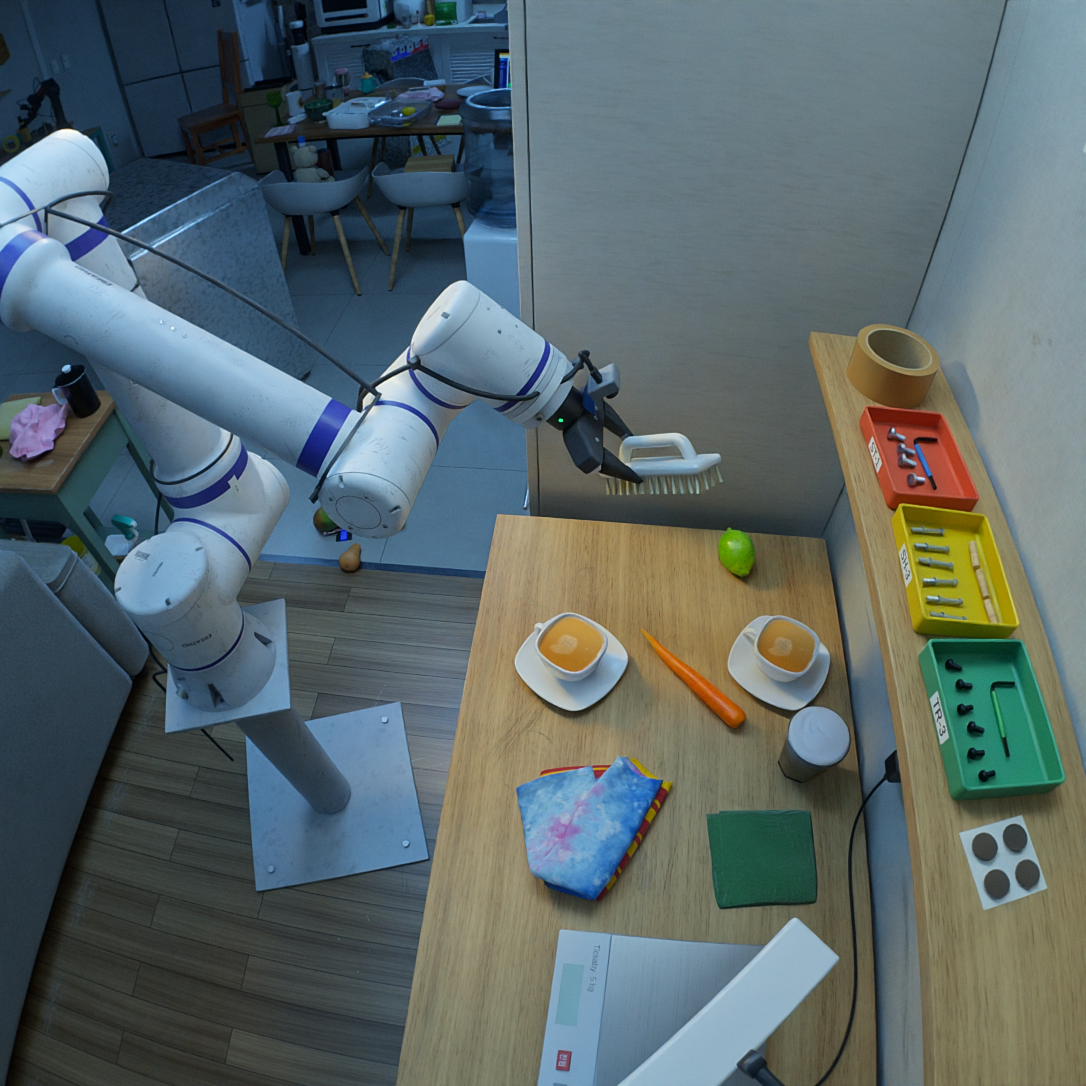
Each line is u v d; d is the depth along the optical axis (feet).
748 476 3.787
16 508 5.099
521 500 7.882
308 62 14.852
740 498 3.932
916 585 1.795
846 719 3.202
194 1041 4.415
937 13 1.813
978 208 2.171
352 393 9.152
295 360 8.989
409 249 11.657
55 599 4.886
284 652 3.961
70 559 5.071
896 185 2.384
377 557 7.406
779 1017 1.464
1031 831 1.421
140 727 6.136
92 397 5.210
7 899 4.134
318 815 5.628
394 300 10.617
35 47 11.181
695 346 3.160
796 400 3.330
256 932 5.015
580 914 2.688
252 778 5.819
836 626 3.532
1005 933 1.278
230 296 7.576
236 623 3.550
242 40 13.875
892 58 1.989
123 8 12.797
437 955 2.582
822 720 2.811
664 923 2.654
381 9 13.876
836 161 2.356
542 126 2.407
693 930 2.631
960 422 2.338
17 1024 3.980
